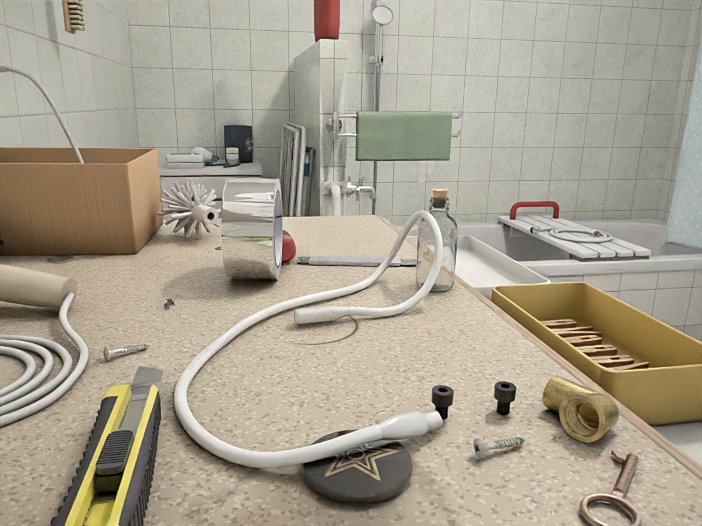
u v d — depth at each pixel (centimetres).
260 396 36.0
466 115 244.9
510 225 246.1
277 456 28.1
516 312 52.7
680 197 211.0
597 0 242.0
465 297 55.1
